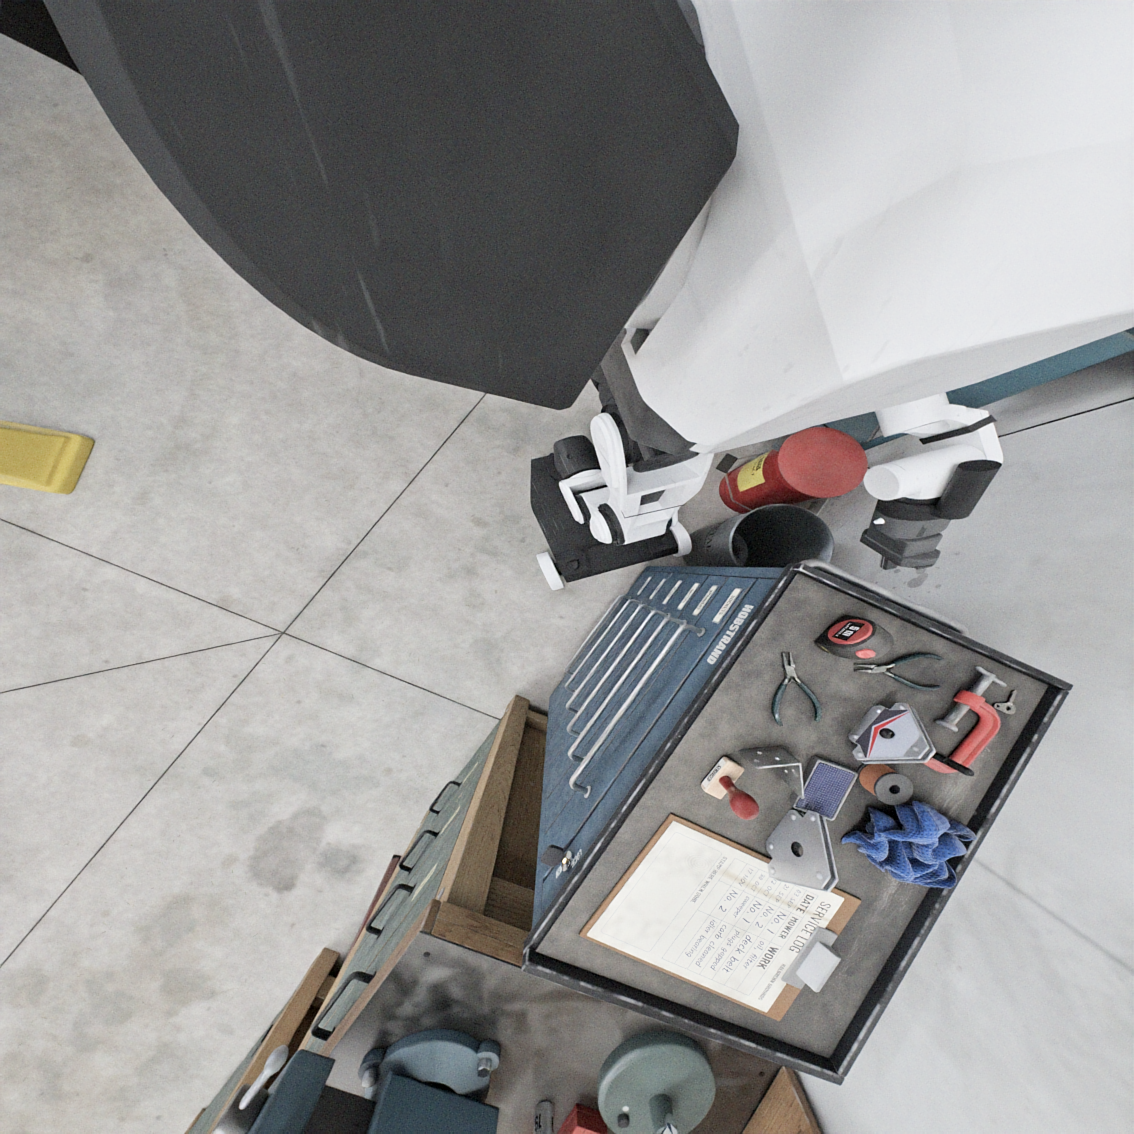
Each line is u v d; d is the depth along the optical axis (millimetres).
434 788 1316
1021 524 723
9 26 51
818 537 1058
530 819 814
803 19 72
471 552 1373
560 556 1205
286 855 1263
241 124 51
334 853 1276
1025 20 65
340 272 70
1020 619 618
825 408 169
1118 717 460
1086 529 623
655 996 425
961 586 743
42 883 1196
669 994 426
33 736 1217
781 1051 424
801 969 431
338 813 1284
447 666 1343
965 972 431
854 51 70
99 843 1216
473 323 91
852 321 102
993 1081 373
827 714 462
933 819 409
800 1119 446
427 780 1316
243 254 63
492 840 658
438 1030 456
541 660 1373
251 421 1331
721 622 543
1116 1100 320
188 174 53
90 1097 1175
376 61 50
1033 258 94
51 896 1196
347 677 1311
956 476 394
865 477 472
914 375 141
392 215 66
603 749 600
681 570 901
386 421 1373
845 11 69
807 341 112
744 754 437
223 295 1347
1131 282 111
